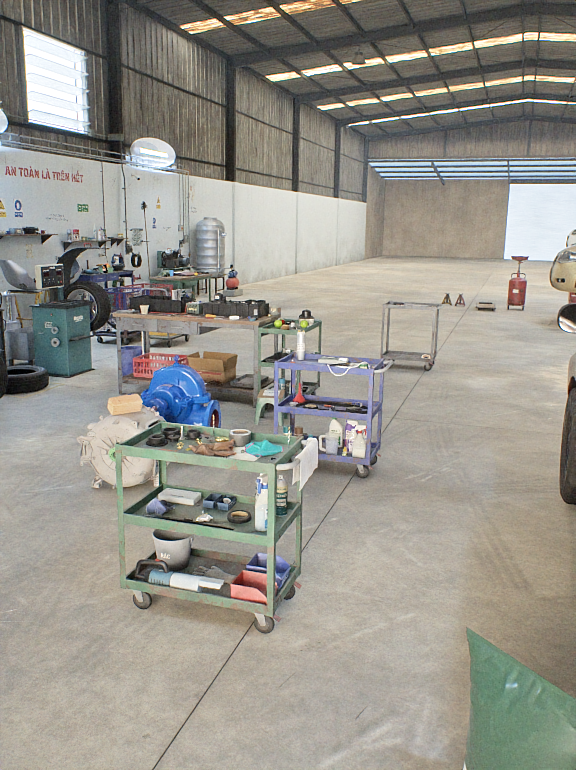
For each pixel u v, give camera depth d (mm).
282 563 3426
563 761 1892
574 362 4605
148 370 7774
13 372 7899
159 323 7129
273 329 6661
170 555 3412
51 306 8069
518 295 15517
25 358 8643
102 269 12876
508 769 2007
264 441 3199
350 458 5060
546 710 1939
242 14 15749
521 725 1981
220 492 3488
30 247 11711
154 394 5402
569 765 1886
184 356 7665
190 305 7267
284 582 3357
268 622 3130
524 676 2021
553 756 1907
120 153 13989
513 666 2057
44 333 8197
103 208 13598
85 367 8514
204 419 5470
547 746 1918
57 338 8156
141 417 4770
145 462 4671
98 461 4762
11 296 9075
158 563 3259
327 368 4976
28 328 9093
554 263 13488
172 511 3344
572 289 12751
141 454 3112
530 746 1953
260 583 3266
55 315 8101
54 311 8094
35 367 7810
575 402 4456
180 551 3419
